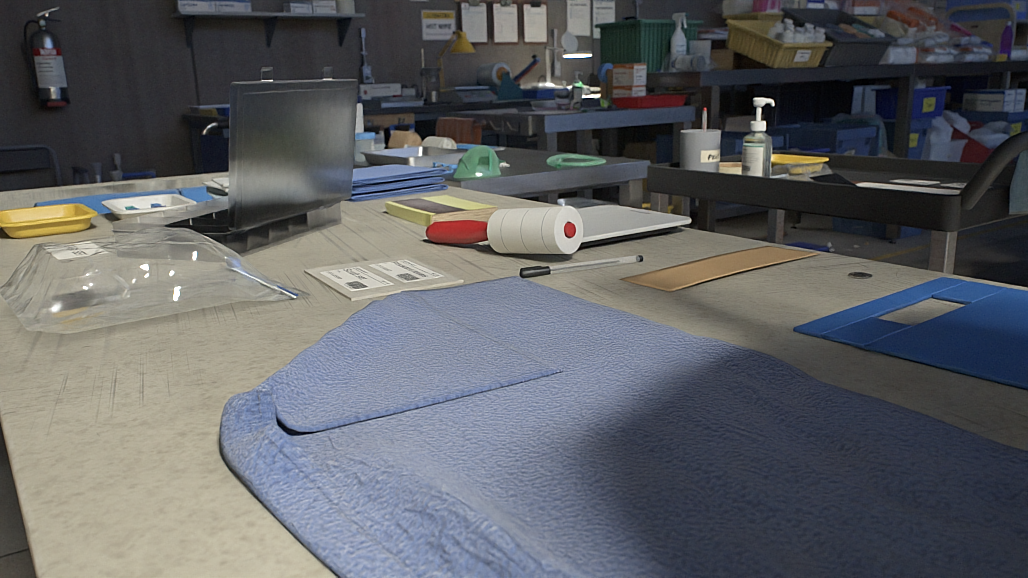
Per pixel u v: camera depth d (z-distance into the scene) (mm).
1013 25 6839
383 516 380
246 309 768
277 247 1053
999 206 1331
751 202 1569
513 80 5846
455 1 5839
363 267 911
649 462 438
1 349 672
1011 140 1205
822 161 1840
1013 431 465
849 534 361
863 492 389
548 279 844
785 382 538
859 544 350
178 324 726
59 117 4608
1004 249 4800
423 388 545
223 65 5047
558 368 575
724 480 408
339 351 598
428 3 5733
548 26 6332
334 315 739
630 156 6461
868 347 603
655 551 354
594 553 352
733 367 564
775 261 881
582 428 481
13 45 4423
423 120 5238
